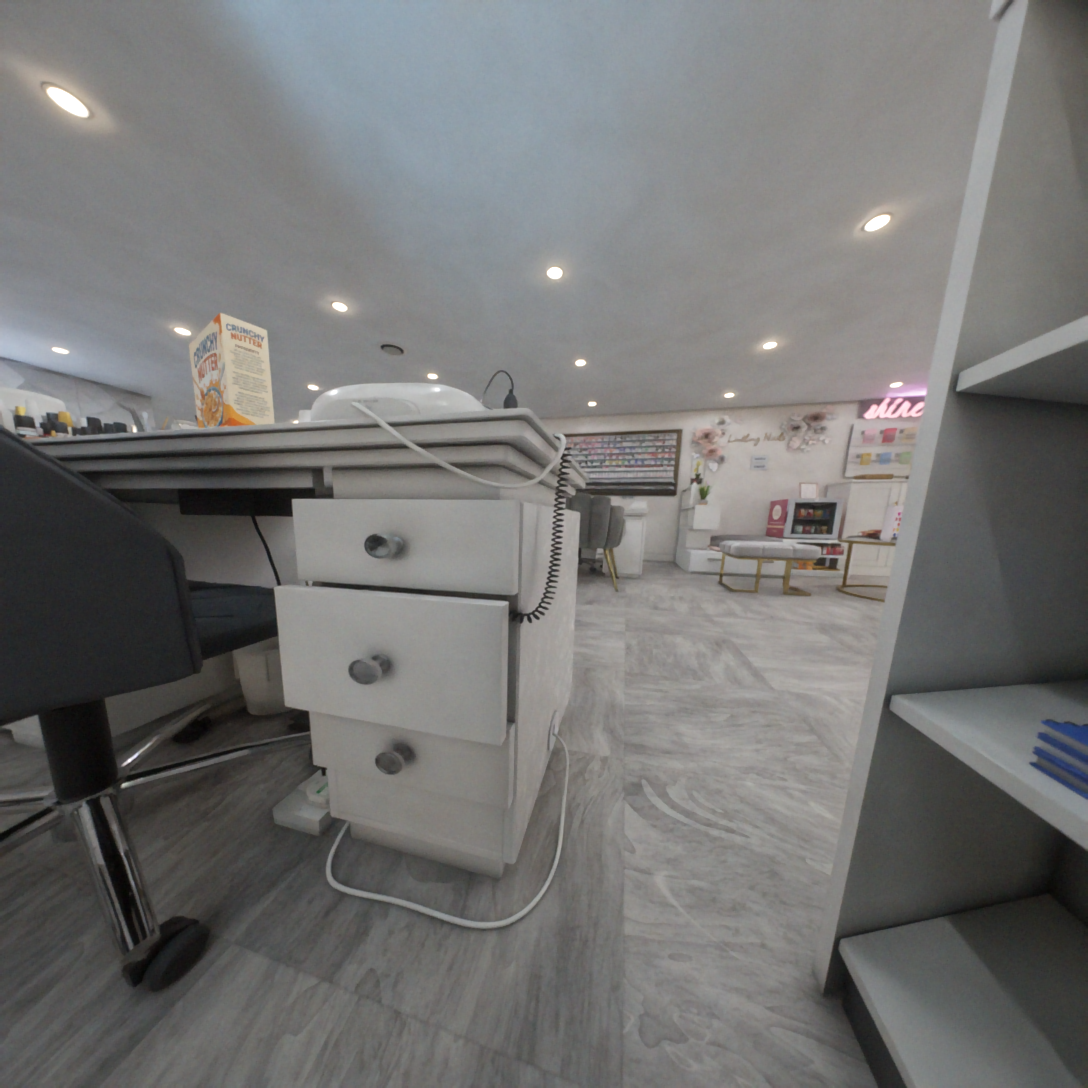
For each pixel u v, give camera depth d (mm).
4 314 2195
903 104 1019
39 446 481
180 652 322
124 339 2484
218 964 359
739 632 1489
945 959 315
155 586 300
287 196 1348
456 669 343
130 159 1218
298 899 421
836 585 2707
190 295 1970
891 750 303
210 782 602
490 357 2657
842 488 3342
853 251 1567
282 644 395
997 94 231
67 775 436
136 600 291
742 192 1298
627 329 2236
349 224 1472
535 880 448
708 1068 296
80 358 2804
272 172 1255
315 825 502
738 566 3074
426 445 357
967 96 997
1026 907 360
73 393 3182
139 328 2332
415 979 350
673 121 1073
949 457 262
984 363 232
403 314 2116
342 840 498
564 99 1022
